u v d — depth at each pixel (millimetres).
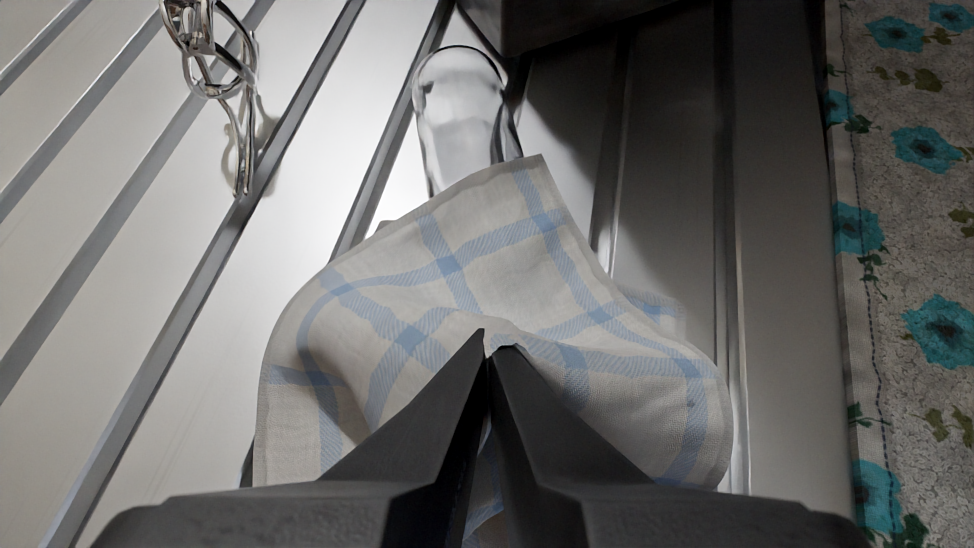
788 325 190
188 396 177
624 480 71
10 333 188
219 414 174
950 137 231
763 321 191
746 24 277
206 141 235
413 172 226
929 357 180
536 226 178
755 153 232
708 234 210
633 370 129
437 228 178
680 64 261
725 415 139
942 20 272
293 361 167
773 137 236
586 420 125
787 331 189
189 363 183
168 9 189
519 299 170
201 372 181
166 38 270
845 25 270
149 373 185
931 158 225
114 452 176
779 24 277
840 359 184
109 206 217
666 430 132
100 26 275
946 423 169
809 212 216
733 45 268
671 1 275
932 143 229
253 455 166
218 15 280
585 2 249
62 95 249
